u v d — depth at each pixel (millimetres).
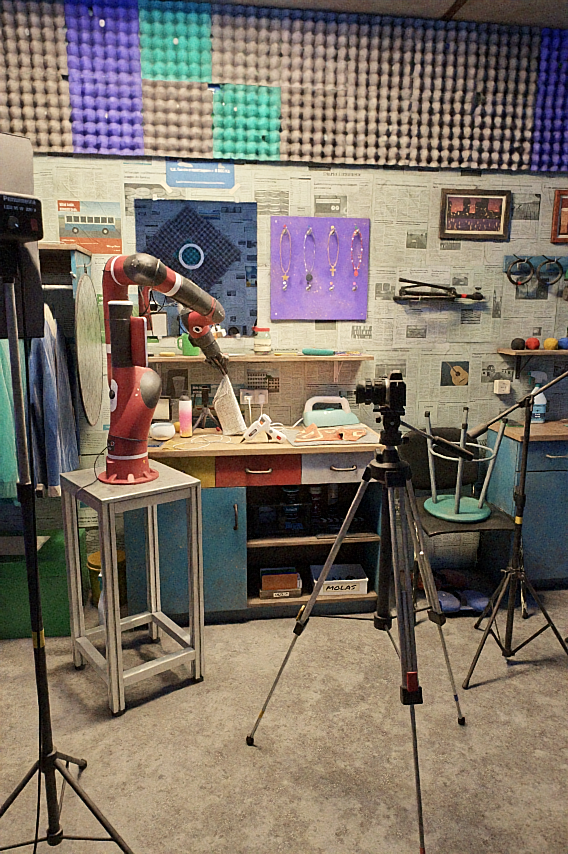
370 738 2016
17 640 2587
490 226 2947
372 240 2887
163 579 2627
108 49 2534
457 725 2081
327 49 2664
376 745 1984
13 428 2321
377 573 2803
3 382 2264
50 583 2568
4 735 2020
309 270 2862
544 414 3109
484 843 1626
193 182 2726
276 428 2944
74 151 2611
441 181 2877
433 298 2895
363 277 2904
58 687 2273
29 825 1674
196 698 2215
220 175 2736
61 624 2610
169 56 2574
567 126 2869
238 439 2709
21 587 2558
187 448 2537
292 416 3009
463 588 3084
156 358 2697
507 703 2197
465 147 2834
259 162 2748
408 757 1933
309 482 2628
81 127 2594
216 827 1671
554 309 3084
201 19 2574
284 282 2857
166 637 2617
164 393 2901
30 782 1823
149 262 2104
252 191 2770
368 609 2843
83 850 1598
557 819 1703
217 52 2599
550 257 3010
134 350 2067
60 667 2398
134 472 2131
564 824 1687
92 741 1995
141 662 2434
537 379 3082
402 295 2883
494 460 2756
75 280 2407
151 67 2584
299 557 3156
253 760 1916
